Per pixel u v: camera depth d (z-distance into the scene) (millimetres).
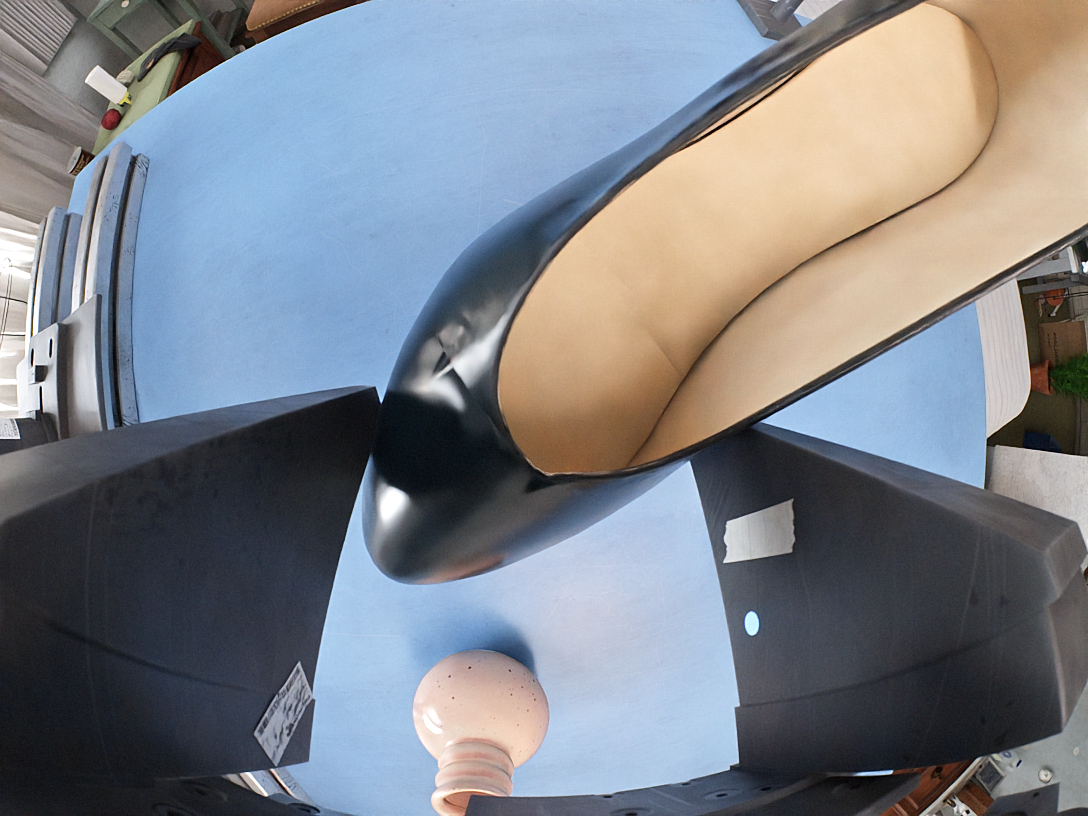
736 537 73
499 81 186
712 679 212
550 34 186
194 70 577
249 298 183
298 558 56
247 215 179
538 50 186
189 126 169
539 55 186
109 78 303
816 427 208
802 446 57
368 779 200
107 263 143
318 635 60
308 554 60
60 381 122
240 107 172
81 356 129
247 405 56
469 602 199
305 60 174
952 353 218
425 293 190
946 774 497
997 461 987
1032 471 762
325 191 183
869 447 212
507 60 185
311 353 187
